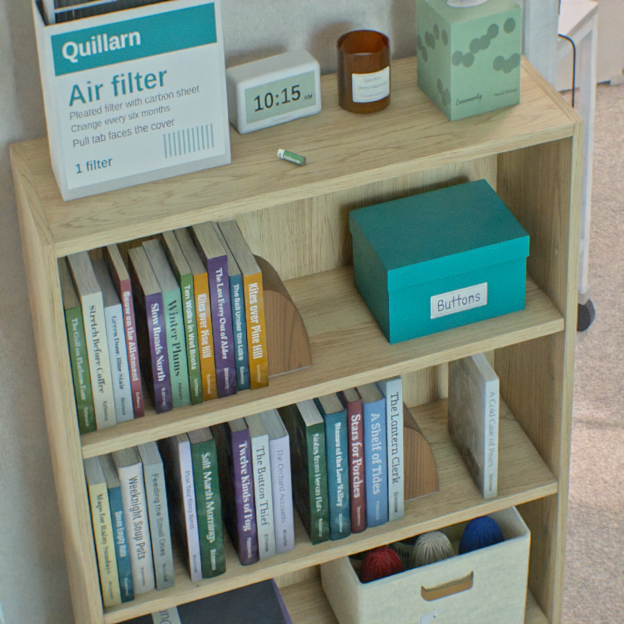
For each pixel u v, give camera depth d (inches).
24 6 87.37
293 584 109.63
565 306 94.01
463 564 100.74
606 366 132.62
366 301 96.26
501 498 98.82
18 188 88.40
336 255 99.52
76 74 81.63
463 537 103.89
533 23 97.63
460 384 100.03
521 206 97.86
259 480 93.01
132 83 82.85
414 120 89.51
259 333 88.96
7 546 102.08
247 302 87.85
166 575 93.63
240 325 88.56
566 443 98.39
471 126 88.65
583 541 116.24
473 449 99.46
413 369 92.28
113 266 86.45
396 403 93.97
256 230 96.90
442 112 90.09
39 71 89.26
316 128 89.33
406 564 106.12
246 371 89.99
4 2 86.90
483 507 98.59
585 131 128.05
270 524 94.66
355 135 88.48
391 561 101.44
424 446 97.56
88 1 83.09
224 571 94.82
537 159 94.22
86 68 81.67
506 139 87.49
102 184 84.76
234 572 94.86
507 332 93.53
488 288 93.72
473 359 96.77
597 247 146.82
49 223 82.79
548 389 98.75
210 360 88.77
